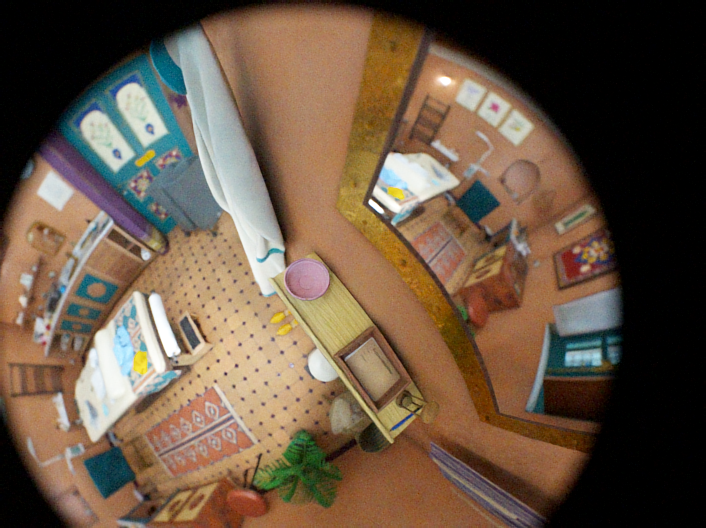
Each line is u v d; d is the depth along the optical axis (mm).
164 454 1132
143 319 743
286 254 758
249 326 1458
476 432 195
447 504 260
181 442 1193
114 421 611
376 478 697
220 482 943
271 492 1022
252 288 1528
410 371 380
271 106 135
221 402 1311
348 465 967
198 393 1326
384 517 396
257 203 326
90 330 1215
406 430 793
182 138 779
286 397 1343
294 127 157
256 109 156
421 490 426
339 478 683
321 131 137
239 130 161
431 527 205
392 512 402
